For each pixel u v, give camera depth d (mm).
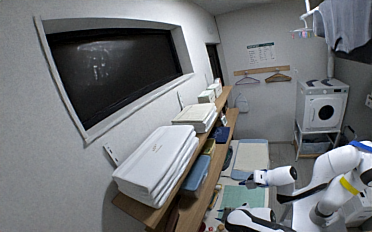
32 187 194
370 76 737
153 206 342
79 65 425
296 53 1594
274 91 2013
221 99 1022
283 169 510
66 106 304
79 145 333
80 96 437
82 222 286
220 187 1059
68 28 325
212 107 746
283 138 2316
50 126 260
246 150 1374
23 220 153
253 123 2444
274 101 2088
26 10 169
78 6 294
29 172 195
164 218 531
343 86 1126
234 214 384
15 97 180
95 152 379
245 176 1088
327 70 1393
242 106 2298
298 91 1712
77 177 311
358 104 965
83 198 312
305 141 1889
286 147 2246
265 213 394
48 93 256
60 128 285
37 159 219
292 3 1274
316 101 1346
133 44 677
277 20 1488
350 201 744
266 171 576
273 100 2088
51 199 228
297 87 1744
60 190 257
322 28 596
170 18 785
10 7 136
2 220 117
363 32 280
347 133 1192
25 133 200
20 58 182
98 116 480
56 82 271
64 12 260
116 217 399
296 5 1264
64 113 298
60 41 336
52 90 266
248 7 1557
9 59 160
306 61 1575
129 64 660
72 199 281
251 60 1939
